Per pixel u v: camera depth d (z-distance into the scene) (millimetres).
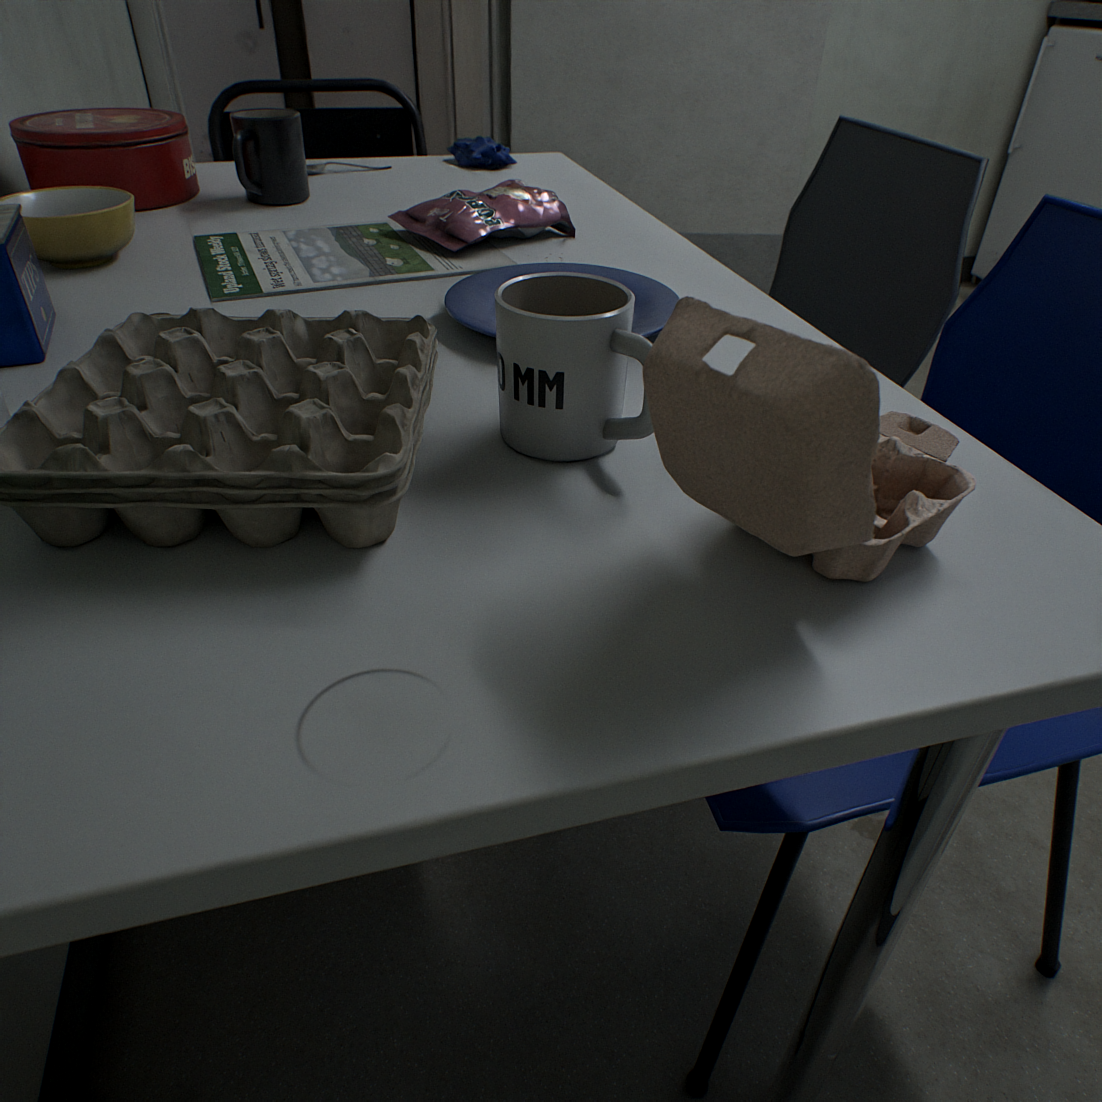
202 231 895
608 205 1033
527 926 1019
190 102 3781
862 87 2638
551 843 1116
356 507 391
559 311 519
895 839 542
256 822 289
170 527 407
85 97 1486
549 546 429
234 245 842
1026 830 1150
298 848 282
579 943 1003
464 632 373
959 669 361
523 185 921
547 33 2233
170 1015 924
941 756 487
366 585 399
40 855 277
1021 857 1115
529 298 508
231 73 3759
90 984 912
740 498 356
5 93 1071
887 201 1149
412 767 310
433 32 3924
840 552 391
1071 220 791
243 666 352
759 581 409
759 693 346
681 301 349
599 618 383
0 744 315
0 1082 704
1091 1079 893
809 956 997
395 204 1012
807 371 298
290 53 4158
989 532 450
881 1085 883
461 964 979
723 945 1005
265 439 426
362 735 323
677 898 1054
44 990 812
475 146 1188
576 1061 896
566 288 511
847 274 1233
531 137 2384
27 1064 756
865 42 2560
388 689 343
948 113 2767
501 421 511
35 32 1240
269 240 859
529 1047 906
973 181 974
